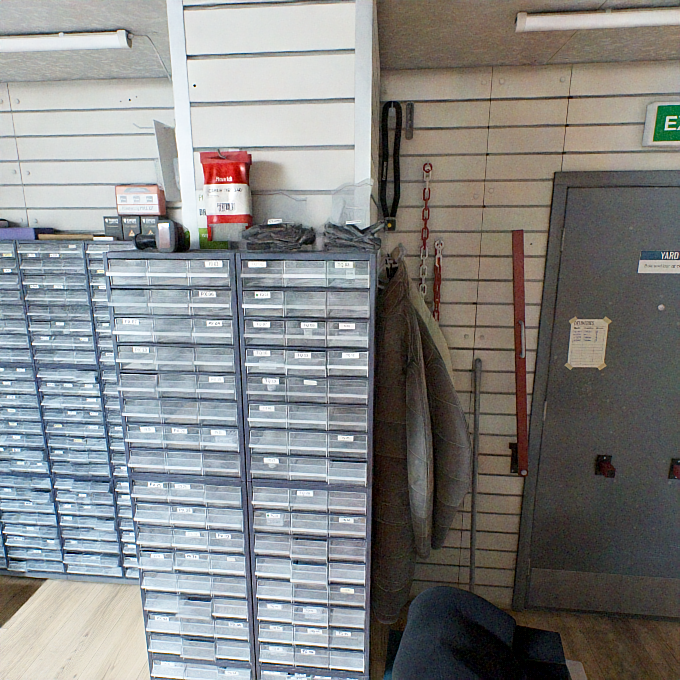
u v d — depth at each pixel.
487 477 2.173
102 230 2.093
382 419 1.265
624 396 2.026
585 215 1.878
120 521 2.256
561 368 2.026
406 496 1.291
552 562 2.240
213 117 1.102
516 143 1.842
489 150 1.857
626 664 2.028
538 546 2.229
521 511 2.186
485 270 1.963
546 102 1.799
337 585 1.185
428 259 1.977
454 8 1.313
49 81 1.969
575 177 1.835
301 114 1.081
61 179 2.059
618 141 1.804
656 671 1.997
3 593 2.422
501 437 2.122
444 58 1.701
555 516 2.185
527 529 2.198
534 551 2.237
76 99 1.975
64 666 2.020
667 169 1.809
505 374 2.055
